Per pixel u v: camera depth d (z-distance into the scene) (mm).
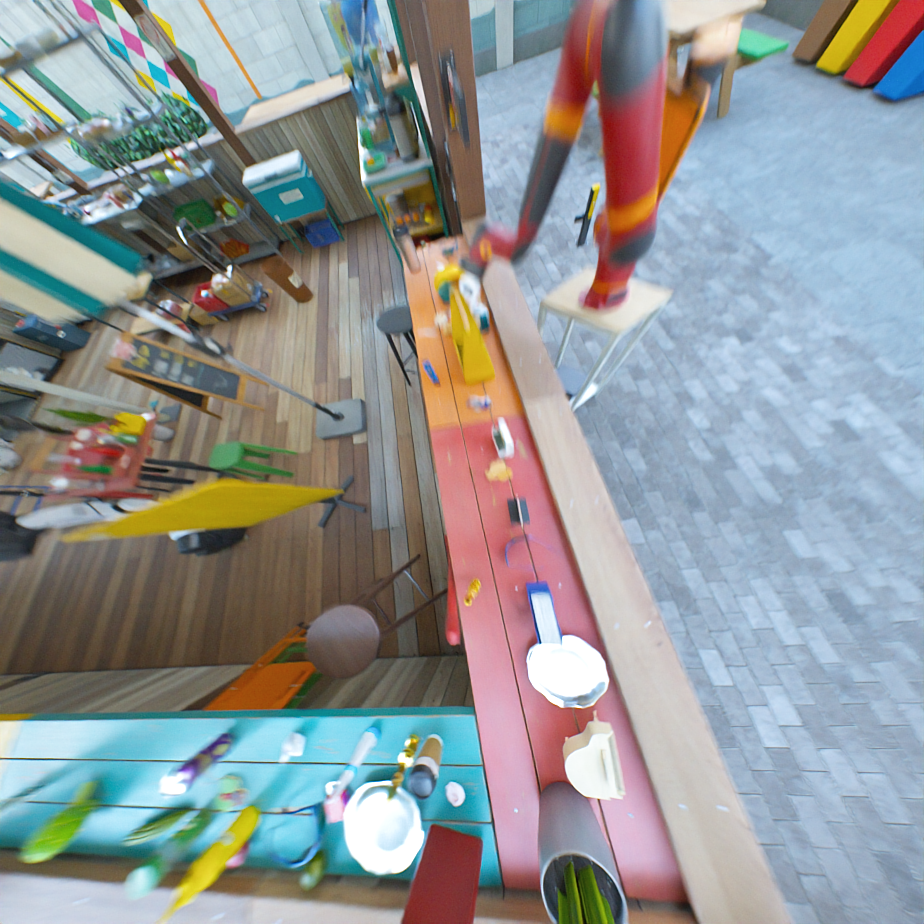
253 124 2524
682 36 2128
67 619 2033
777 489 1480
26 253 726
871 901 961
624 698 568
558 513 775
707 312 1967
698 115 506
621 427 1771
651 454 1672
